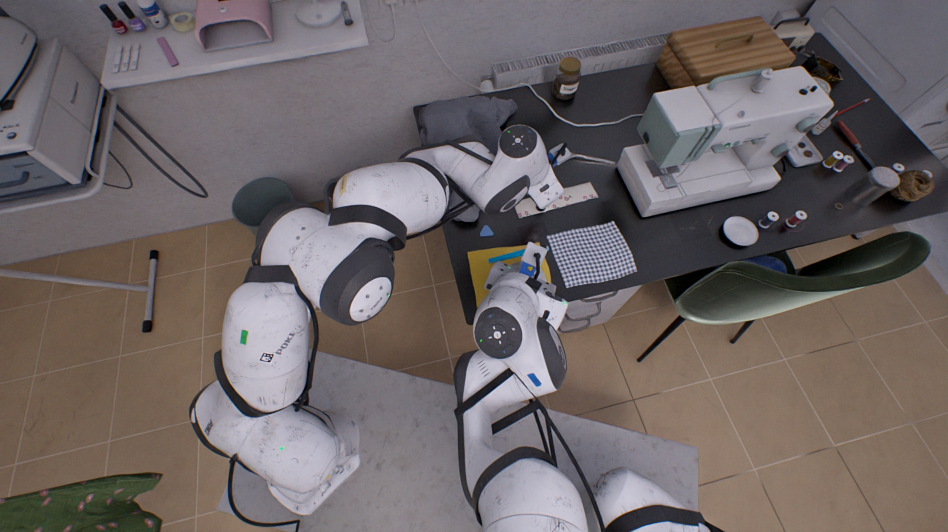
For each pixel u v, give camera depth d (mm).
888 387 1662
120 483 656
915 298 1824
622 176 1220
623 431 990
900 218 1169
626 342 1748
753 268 983
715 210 1185
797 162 1255
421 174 615
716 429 1598
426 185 612
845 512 1476
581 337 1759
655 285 1859
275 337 520
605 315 1640
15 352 1748
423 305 1826
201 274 1899
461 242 1146
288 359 548
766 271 971
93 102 1126
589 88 1399
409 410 1014
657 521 567
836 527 1457
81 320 1807
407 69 1522
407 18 1353
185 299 1846
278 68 1399
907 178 1154
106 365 1722
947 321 1778
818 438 1582
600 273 1100
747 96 982
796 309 1806
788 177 1233
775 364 1704
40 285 1881
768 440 1580
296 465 620
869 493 1501
